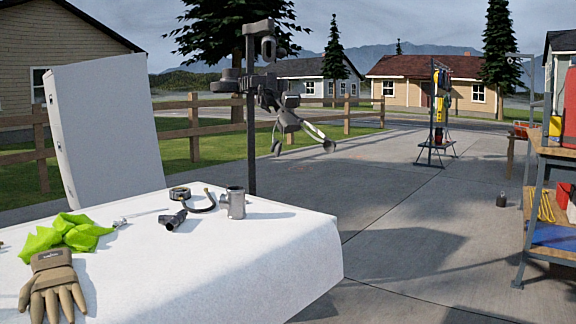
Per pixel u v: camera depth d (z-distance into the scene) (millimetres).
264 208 957
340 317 1549
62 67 1504
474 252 2127
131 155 1936
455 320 1414
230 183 4137
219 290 565
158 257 639
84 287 493
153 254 651
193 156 5417
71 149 1624
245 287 607
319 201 3430
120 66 1787
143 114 1963
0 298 427
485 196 3433
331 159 5685
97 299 461
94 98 1694
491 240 2289
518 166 5056
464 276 1825
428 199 3418
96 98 1703
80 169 1681
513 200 3224
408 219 2865
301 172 4730
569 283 1555
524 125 5267
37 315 373
